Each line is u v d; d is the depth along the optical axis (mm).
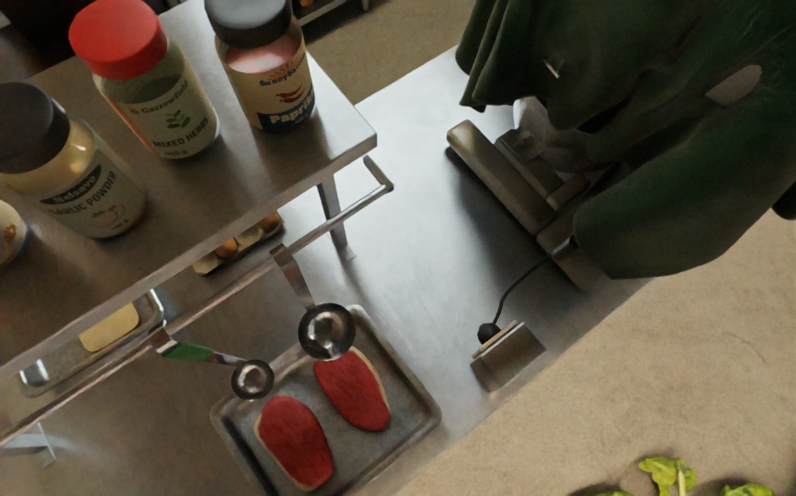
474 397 897
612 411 1752
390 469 852
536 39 694
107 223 402
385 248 996
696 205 598
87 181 357
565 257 848
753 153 518
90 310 407
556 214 974
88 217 385
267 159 459
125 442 862
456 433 875
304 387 898
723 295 1910
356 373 880
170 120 398
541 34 683
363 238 1003
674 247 703
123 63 339
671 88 568
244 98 418
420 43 2327
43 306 407
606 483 1670
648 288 1916
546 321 948
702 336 1852
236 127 471
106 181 375
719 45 489
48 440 861
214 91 485
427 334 936
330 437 868
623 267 799
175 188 447
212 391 894
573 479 1673
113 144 463
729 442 1722
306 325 785
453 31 2356
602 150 707
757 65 488
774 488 1673
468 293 966
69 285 414
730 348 1838
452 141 1037
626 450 1707
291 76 401
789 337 1856
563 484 1667
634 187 646
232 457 856
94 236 414
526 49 705
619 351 1828
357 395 868
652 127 621
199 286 963
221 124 472
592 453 1702
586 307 959
